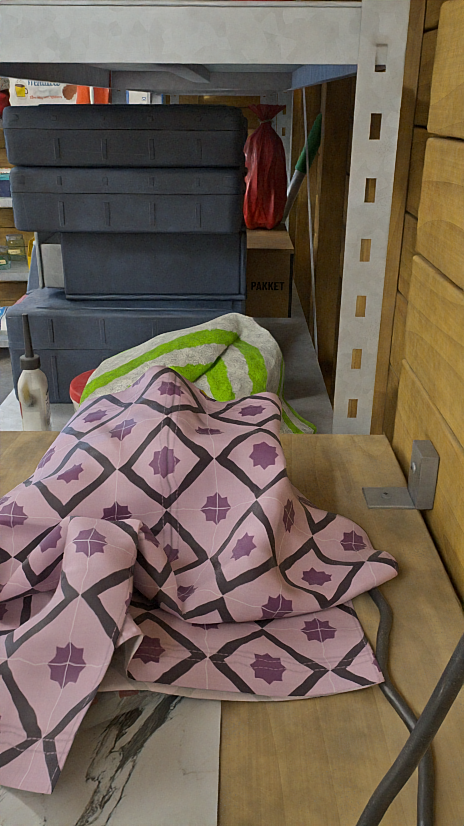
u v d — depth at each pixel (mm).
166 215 828
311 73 1252
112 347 915
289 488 446
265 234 1425
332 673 379
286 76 1731
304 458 615
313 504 536
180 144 799
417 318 594
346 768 329
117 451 471
